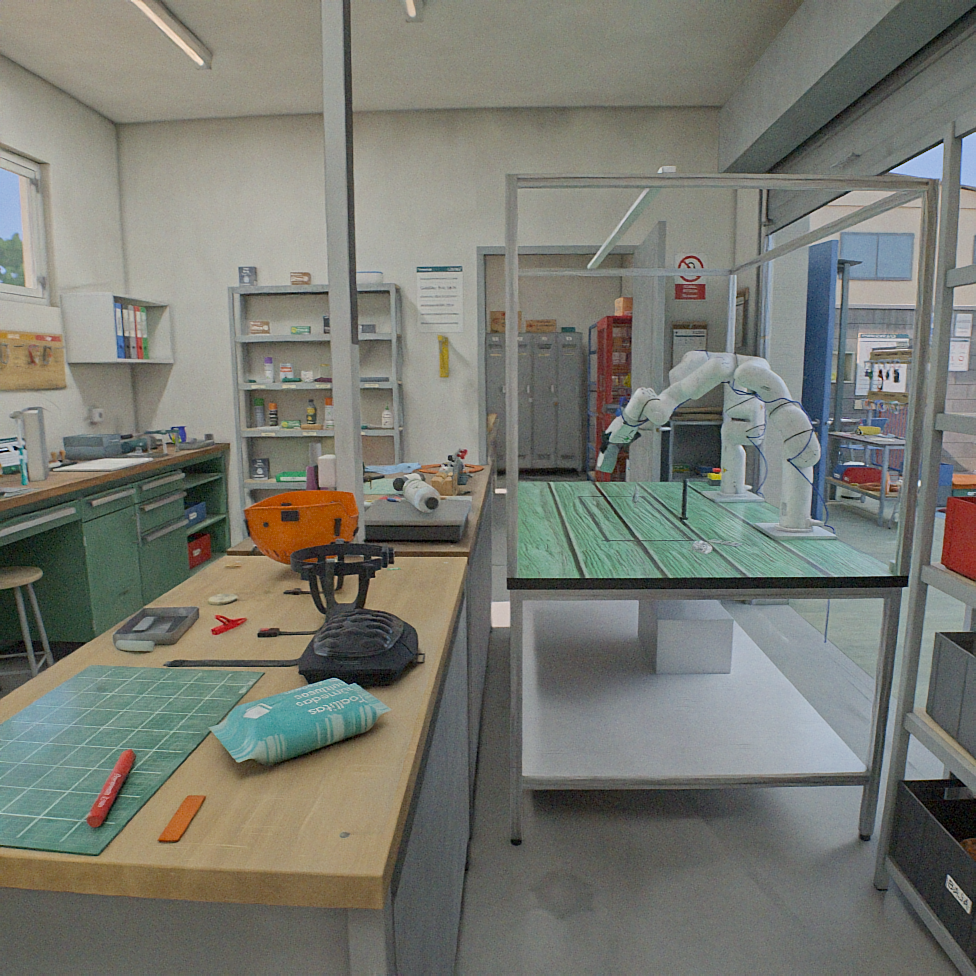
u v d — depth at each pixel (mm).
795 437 2219
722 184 1711
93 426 4307
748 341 4245
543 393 9145
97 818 719
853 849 1978
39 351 3762
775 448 3996
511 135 4418
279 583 1611
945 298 1550
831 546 2191
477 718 2324
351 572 1336
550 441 9245
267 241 4580
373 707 926
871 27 2073
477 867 1944
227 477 4855
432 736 1094
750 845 2015
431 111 4410
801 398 4329
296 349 4692
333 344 1745
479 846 2034
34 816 736
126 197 4561
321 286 4385
